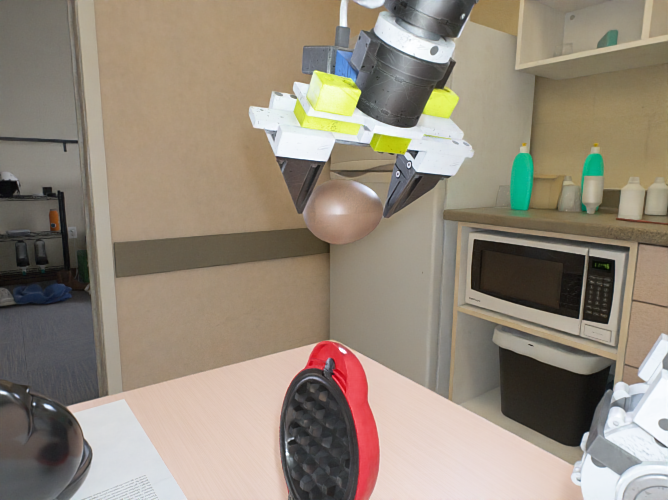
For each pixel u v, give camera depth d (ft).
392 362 6.203
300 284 7.344
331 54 1.199
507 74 5.891
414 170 1.270
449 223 5.612
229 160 6.334
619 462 0.786
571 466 1.667
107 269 5.549
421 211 5.564
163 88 5.687
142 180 5.690
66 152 13.898
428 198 5.469
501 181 6.139
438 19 0.939
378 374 2.410
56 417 1.119
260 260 6.792
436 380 5.936
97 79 5.206
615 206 5.728
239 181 6.467
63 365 8.000
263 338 7.069
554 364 4.829
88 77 5.150
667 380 0.717
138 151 5.615
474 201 5.849
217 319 6.561
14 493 1.083
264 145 6.621
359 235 1.297
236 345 6.804
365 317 6.568
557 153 6.333
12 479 1.067
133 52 5.429
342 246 6.921
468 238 5.359
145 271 5.818
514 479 1.593
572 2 5.655
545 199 5.669
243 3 6.143
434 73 1.017
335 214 1.234
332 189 1.254
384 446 1.777
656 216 4.790
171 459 1.683
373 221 1.307
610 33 5.147
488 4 6.993
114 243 5.554
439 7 0.923
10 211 13.271
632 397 0.881
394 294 6.044
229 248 6.466
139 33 5.439
